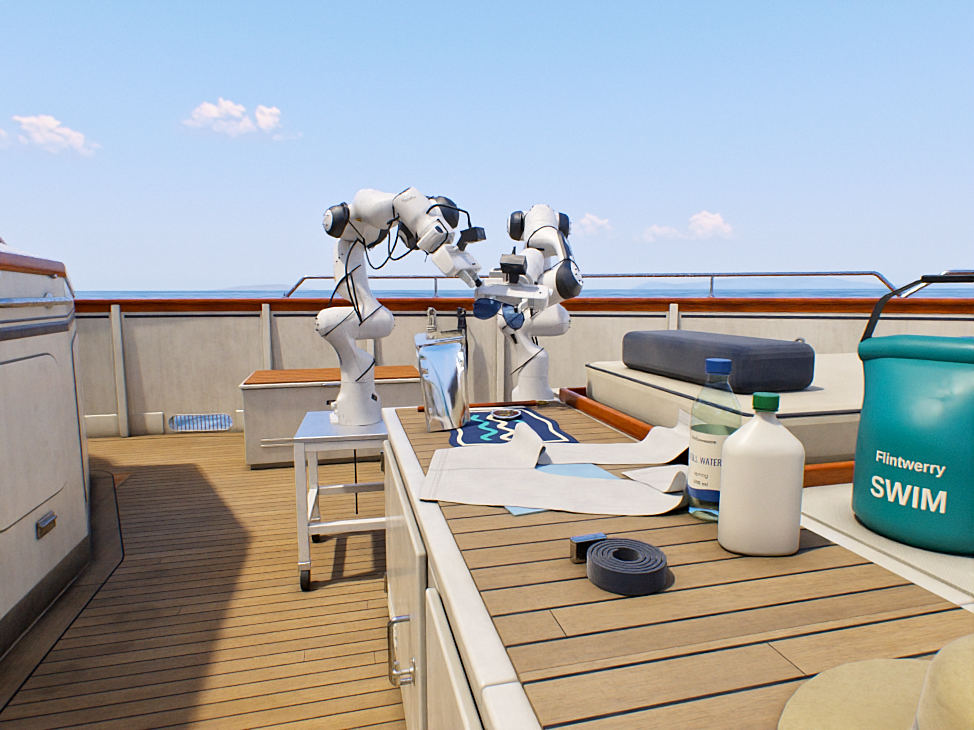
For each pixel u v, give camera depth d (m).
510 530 0.802
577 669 0.509
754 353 1.142
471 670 0.530
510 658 0.526
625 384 1.464
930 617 0.587
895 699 0.451
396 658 1.367
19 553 1.568
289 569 1.952
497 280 1.595
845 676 0.489
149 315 3.683
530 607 0.608
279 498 2.618
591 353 3.623
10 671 1.431
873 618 0.586
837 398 1.119
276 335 3.774
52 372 1.768
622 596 0.629
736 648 0.538
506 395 3.744
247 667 1.445
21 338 1.614
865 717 0.433
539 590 0.642
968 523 0.706
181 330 3.726
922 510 0.728
